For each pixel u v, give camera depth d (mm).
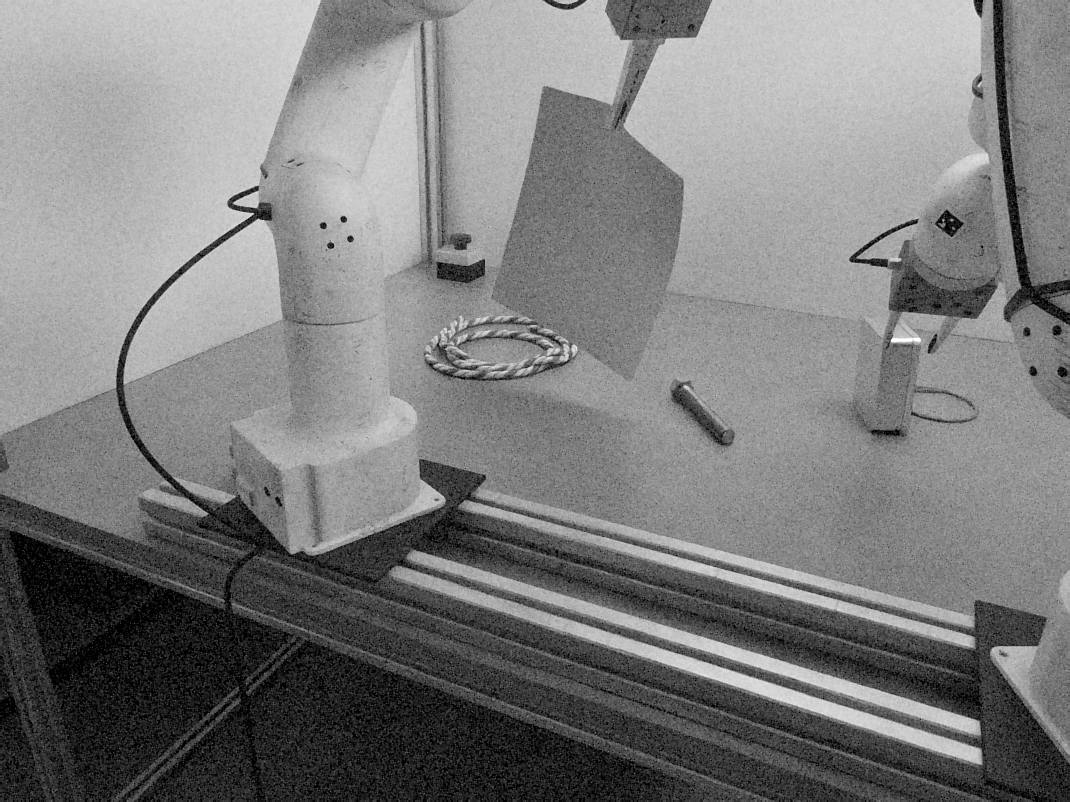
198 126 1070
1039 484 863
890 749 493
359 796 1403
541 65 1426
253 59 1134
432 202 1571
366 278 611
